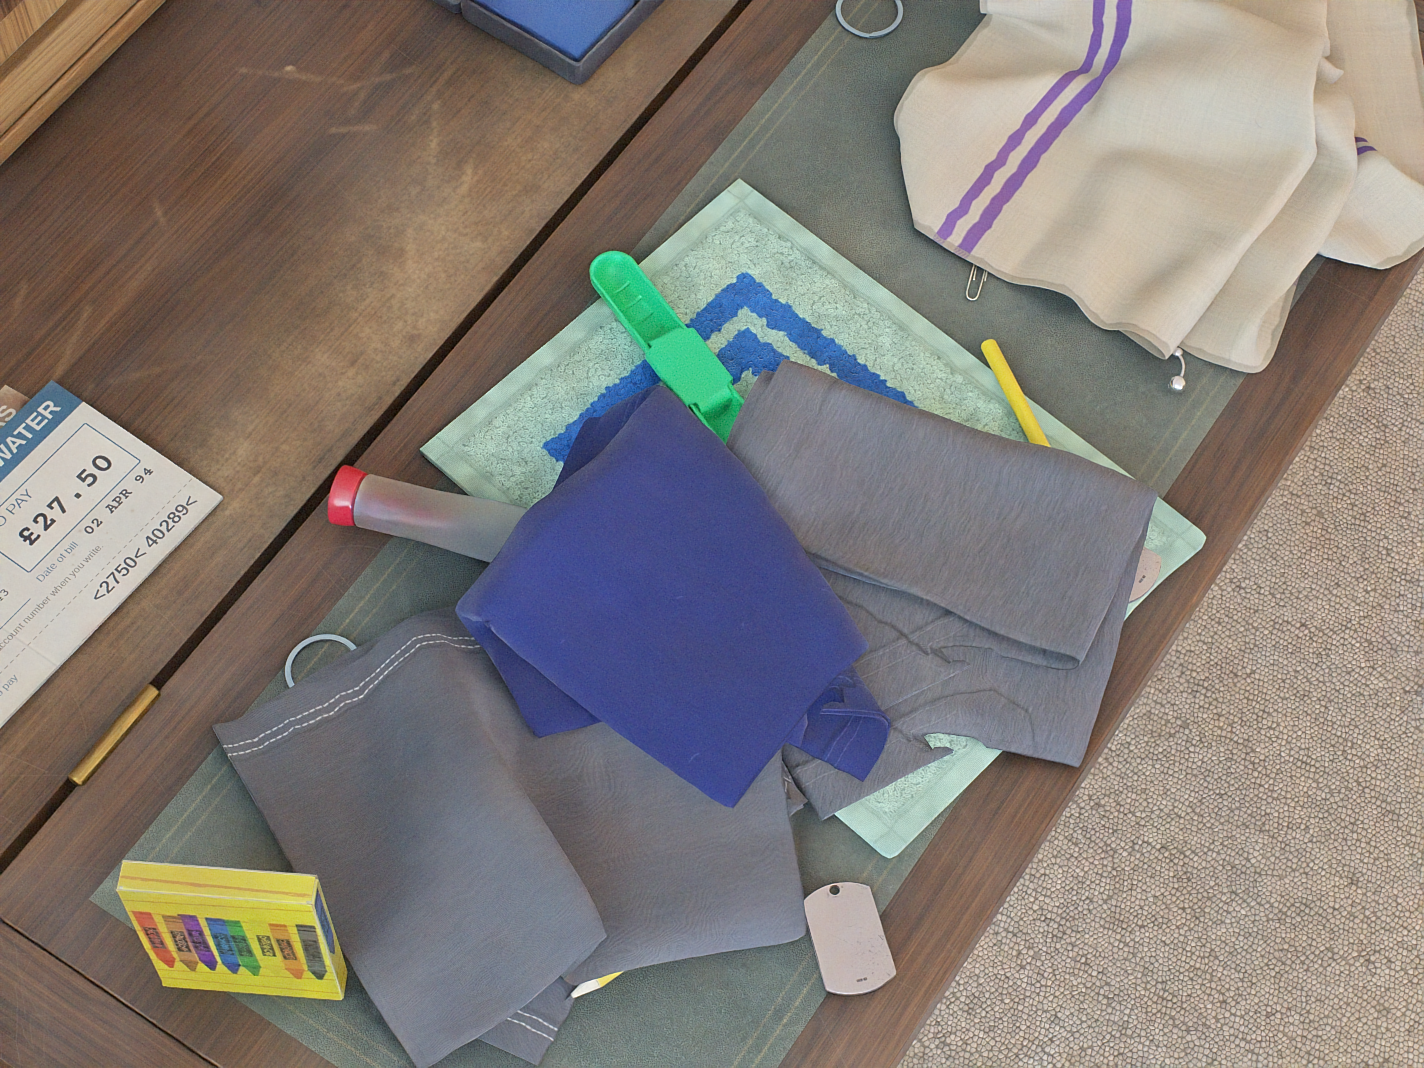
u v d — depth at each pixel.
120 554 1.121
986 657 1.091
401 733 1.066
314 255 1.203
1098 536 1.106
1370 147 1.208
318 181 1.223
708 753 1.058
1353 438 2.041
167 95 1.249
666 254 1.197
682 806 1.061
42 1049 1.017
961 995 1.819
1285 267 1.175
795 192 1.219
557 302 1.189
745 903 1.033
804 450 1.128
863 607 1.100
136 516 1.130
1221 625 1.961
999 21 1.267
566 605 1.083
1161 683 1.937
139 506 1.132
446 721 1.056
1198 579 1.119
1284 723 1.921
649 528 1.095
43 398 1.160
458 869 1.028
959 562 1.108
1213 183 1.202
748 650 1.074
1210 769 1.903
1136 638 1.105
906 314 1.181
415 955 1.021
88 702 1.091
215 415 1.160
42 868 1.054
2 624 1.104
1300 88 1.180
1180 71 1.206
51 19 1.220
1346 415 2.052
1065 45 1.257
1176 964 1.830
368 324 1.184
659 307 1.174
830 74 1.253
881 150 1.231
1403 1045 1.800
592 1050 1.017
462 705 1.058
